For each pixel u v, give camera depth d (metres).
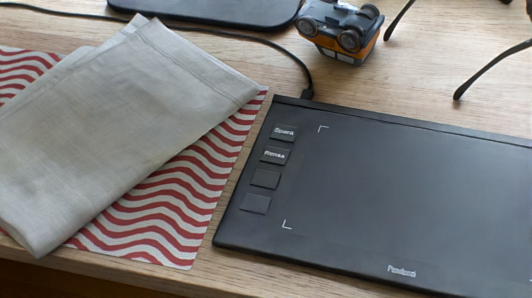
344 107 0.877
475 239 0.762
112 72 0.935
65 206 0.806
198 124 0.875
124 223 0.812
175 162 0.856
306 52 0.949
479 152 0.826
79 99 0.912
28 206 0.818
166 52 0.958
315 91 0.909
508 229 0.766
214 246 0.788
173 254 0.785
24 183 0.841
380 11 0.984
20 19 1.020
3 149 0.872
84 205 0.806
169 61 0.947
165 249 0.789
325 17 0.912
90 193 0.814
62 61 0.960
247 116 0.891
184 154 0.862
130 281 0.791
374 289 0.747
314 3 0.932
